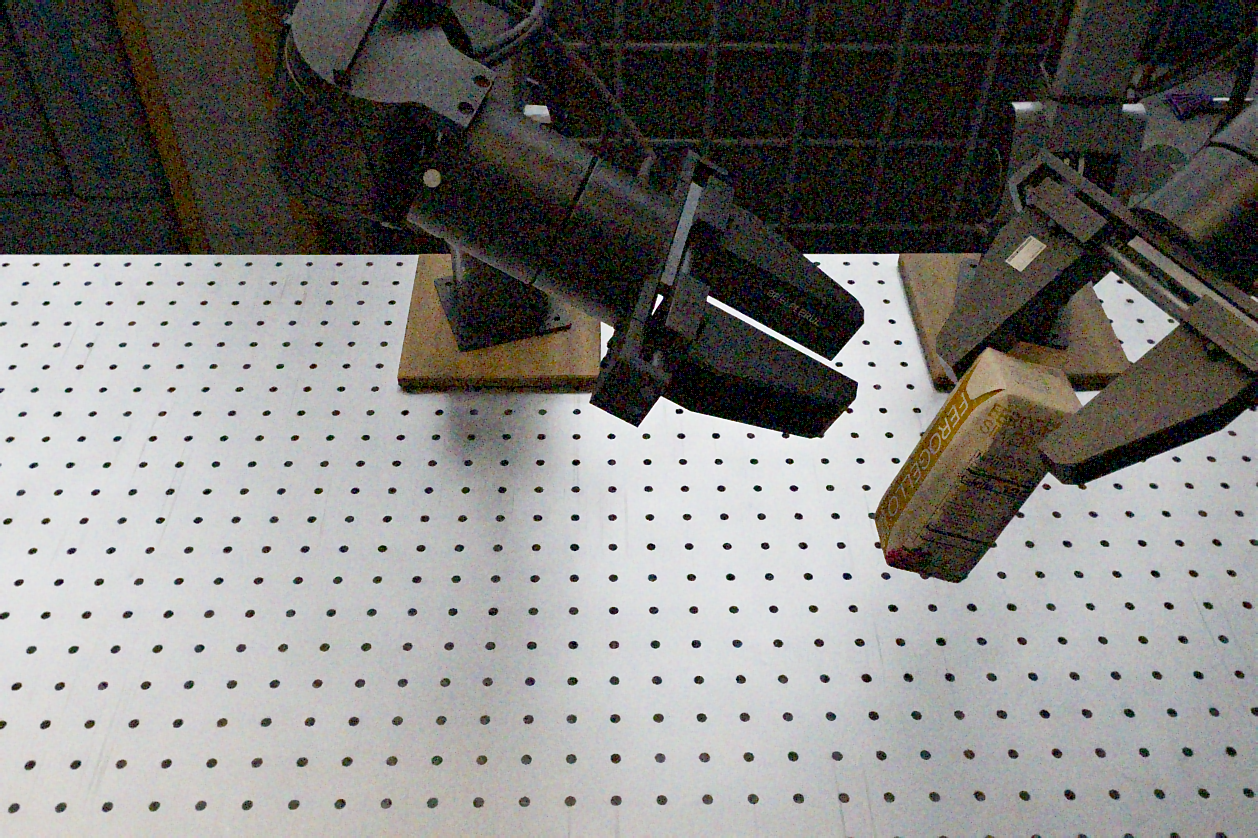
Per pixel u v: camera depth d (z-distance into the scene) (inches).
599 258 17.09
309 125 16.41
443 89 16.36
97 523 30.35
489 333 34.92
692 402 17.30
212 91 64.89
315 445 32.45
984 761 25.86
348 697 26.79
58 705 26.54
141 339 35.52
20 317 36.17
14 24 65.11
